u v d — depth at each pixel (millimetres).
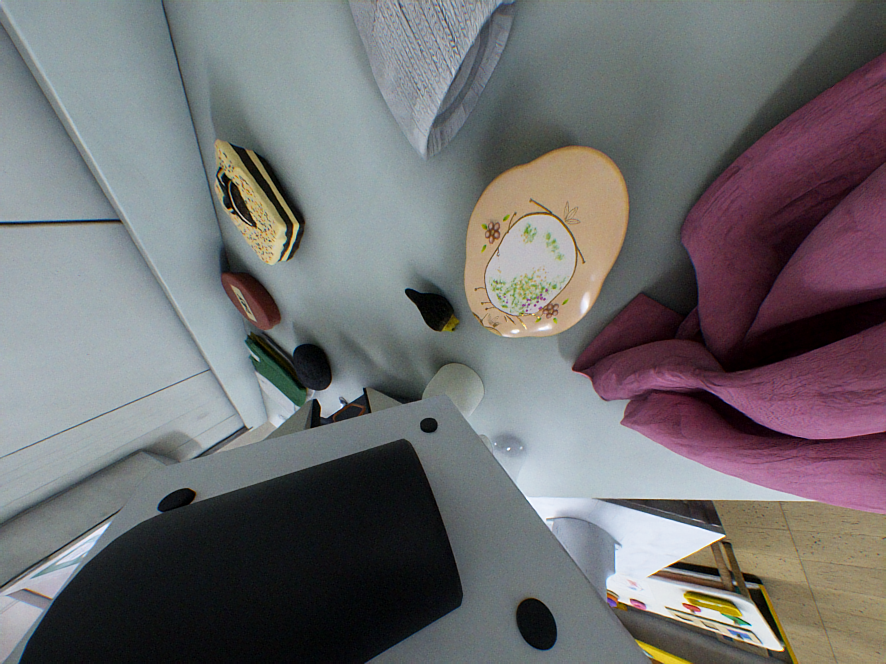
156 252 288
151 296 342
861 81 79
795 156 95
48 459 429
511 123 134
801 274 91
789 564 1185
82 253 256
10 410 323
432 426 65
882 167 73
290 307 372
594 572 482
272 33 156
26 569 466
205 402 661
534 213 129
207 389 620
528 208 129
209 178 268
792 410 95
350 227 227
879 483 99
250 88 185
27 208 209
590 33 105
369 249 233
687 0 91
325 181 207
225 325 464
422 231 197
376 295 270
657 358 143
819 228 87
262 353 474
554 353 216
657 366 140
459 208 174
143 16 171
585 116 121
